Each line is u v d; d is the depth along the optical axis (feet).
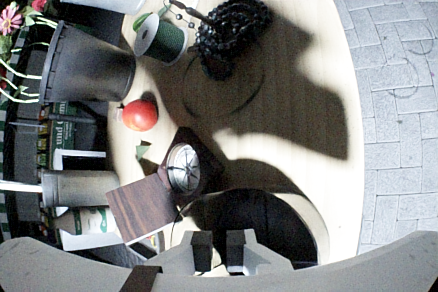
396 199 1.882
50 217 1.186
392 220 1.868
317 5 0.574
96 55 1.182
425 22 1.456
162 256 0.247
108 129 1.805
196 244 0.287
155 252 1.102
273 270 0.208
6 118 13.439
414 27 1.630
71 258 0.177
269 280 0.164
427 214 1.485
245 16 0.762
